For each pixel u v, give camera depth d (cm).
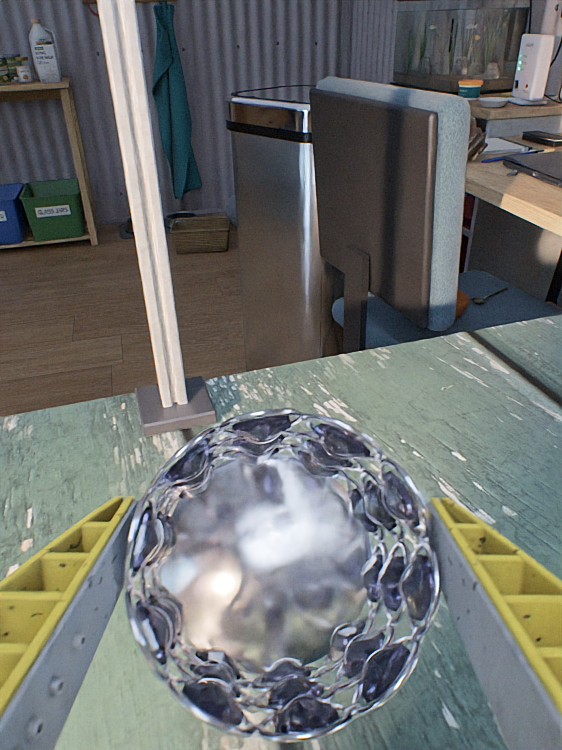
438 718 26.9
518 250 183.5
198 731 26.7
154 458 43.5
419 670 28.9
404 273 93.4
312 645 17.3
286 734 11.3
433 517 13.3
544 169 113.8
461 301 121.5
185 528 18.0
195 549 17.9
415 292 92.1
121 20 33.2
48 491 40.7
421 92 81.0
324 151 106.4
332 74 337.5
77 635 9.7
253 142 145.4
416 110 78.4
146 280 41.1
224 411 48.4
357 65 324.0
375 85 90.7
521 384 50.6
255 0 308.2
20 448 45.0
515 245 182.3
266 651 17.2
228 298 250.2
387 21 281.6
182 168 330.4
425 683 28.3
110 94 313.9
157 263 41.2
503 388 50.1
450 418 46.6
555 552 34.9
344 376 52.5
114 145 328.8
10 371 202.8
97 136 324.3
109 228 340.3
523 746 8.3
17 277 278.4
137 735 26.6
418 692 27.9
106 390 190.5
